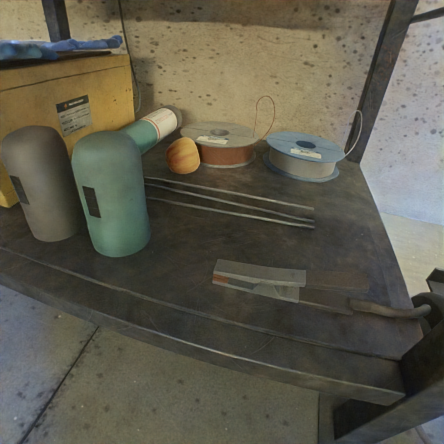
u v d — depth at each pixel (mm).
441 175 805
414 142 774
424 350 235
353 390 258
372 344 282
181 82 867
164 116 699
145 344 490
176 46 798
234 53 771
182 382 437
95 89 561
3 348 444
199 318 307
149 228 399
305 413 404
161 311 311
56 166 332
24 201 335
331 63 716
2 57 329
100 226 336
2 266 338
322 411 402
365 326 301
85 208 328
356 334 292
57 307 332
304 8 652
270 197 529
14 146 293
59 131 493
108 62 576
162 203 485
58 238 381
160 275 348
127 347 480
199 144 594
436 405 229
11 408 368
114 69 604
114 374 436
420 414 248
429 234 851
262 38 726
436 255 761
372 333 293
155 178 550
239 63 786
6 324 483
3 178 396
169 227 430
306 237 434
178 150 535
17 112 392
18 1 818
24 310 515
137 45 823
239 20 711
